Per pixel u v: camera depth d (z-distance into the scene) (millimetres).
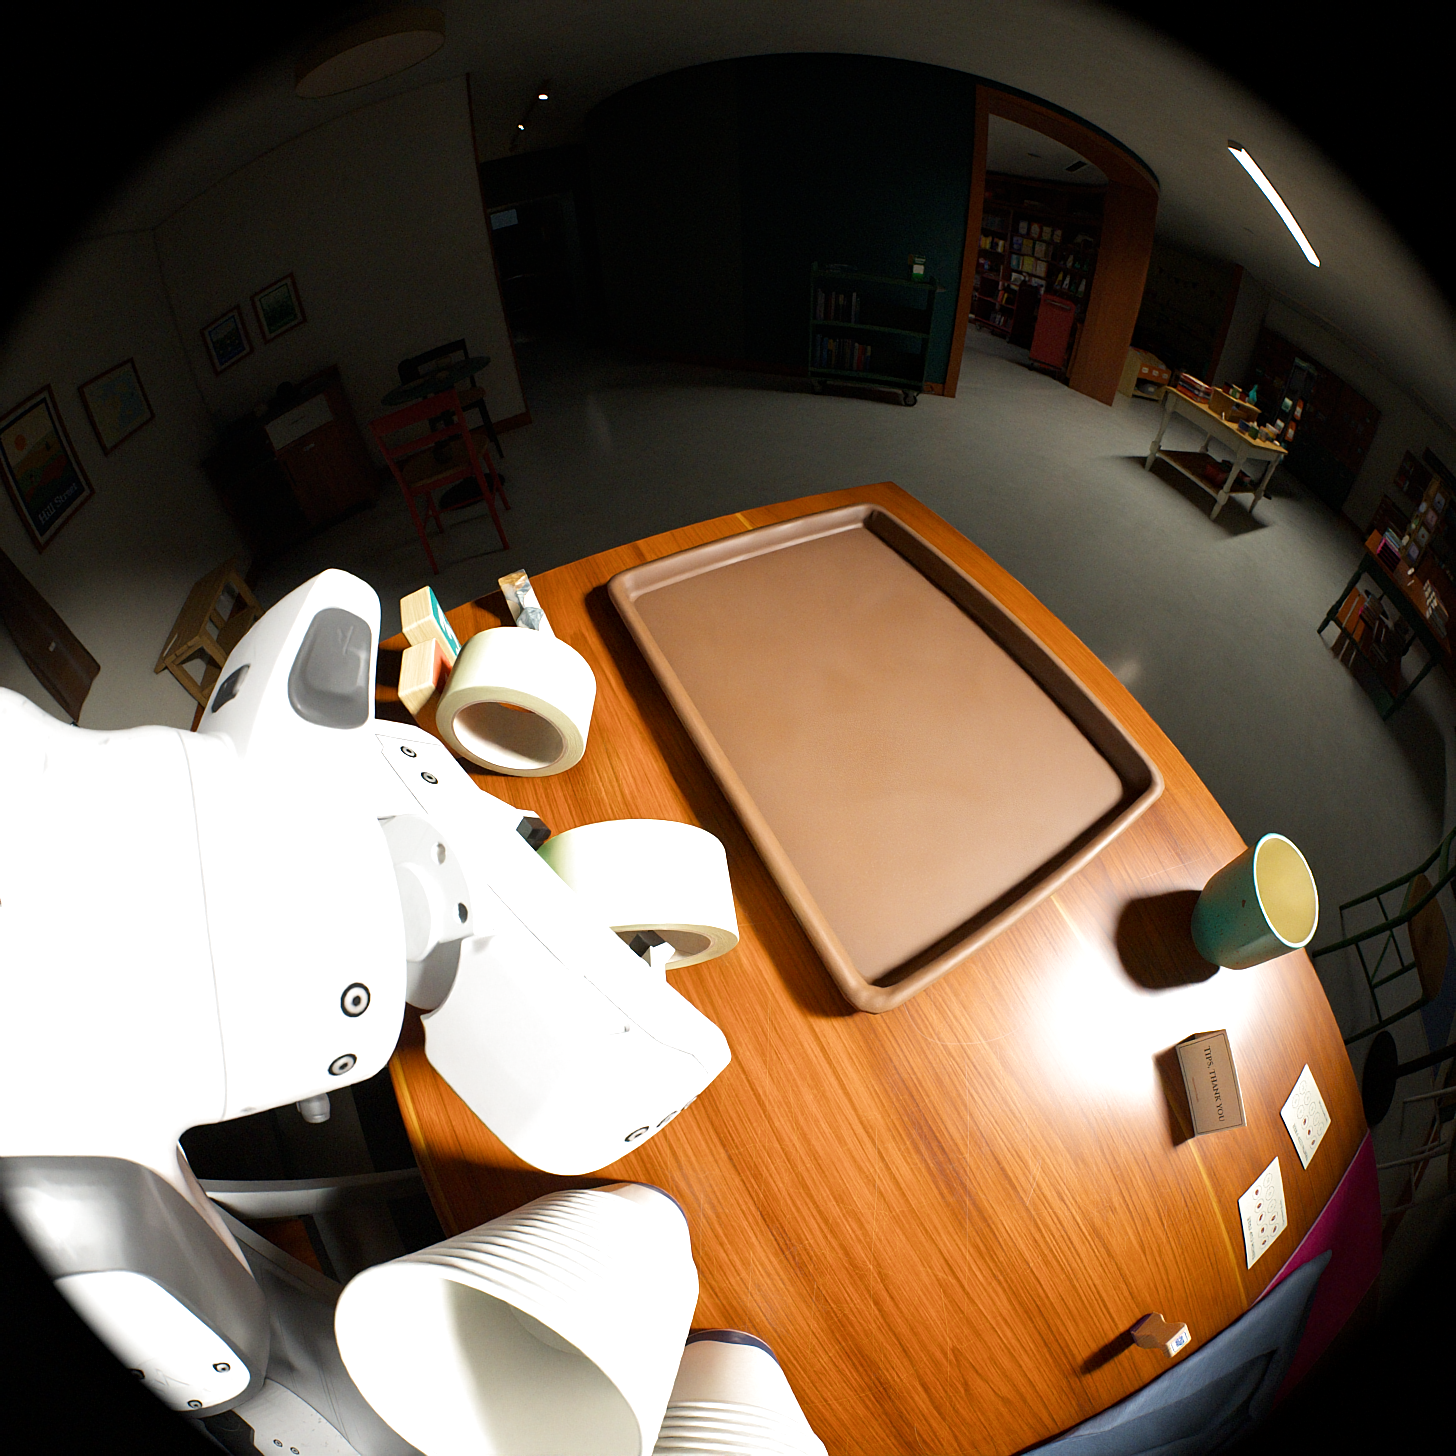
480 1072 117
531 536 2168
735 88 1368
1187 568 2078
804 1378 152
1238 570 2142
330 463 2208
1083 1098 236
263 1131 739
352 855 89
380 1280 65
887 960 294
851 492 583
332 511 2443
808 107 1429
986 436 2798
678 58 1070
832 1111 250
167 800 53
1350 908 1016
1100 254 2508
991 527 2138
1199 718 1520
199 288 928
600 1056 111
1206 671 1655
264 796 72
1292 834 1224
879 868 327
